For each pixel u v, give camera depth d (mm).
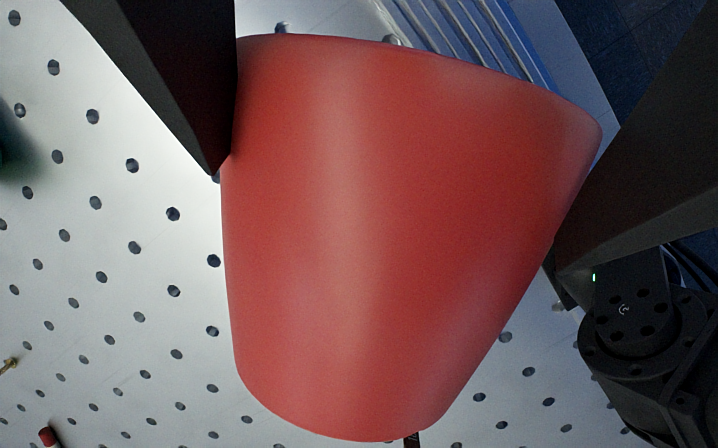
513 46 223
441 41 225
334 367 86
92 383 370
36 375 374
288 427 371
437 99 63
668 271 186
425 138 65
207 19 64
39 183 293
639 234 57
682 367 132
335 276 78
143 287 322
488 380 337
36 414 398
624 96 1027
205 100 70
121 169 285
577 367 328
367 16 240
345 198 71
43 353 361
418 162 67
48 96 266
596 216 67
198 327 333
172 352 349
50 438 398
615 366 155
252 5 240
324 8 239
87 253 313
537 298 305
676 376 131
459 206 70
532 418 353
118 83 261
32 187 294
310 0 238
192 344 340
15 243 315
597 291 185
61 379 375
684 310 150
